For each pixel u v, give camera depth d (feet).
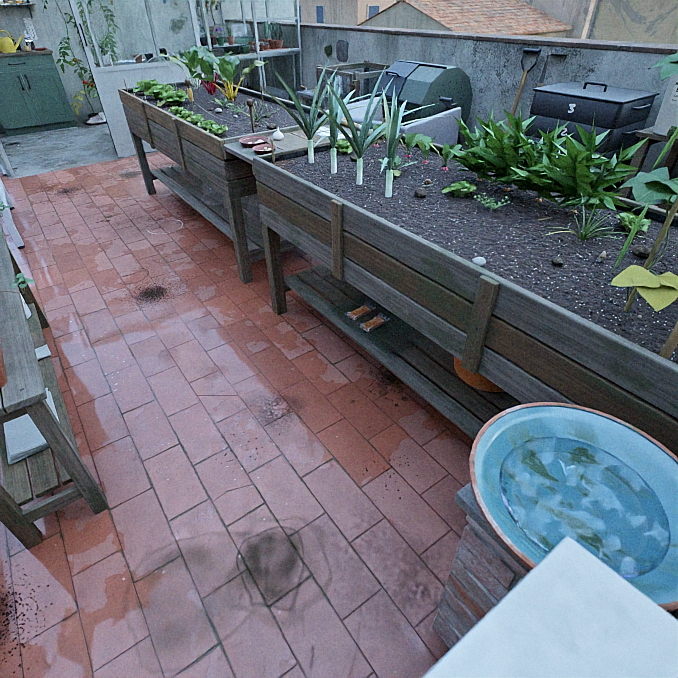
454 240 4.239
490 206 4.719
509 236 4.279
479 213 4.755
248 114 8.785
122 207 11.741
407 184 5.469
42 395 3.685
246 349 6.956
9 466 4.672
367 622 3.918
